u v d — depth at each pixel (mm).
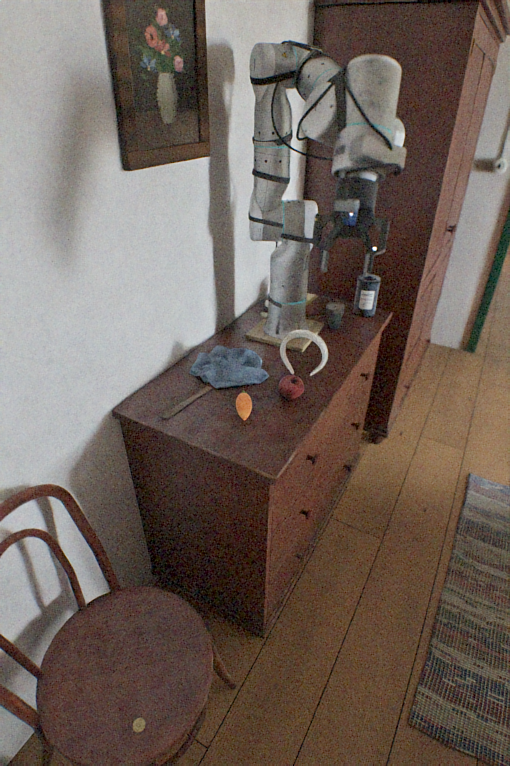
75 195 865
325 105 785
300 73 993
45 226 827
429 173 1547
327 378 1277
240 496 1077
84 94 813
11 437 894
